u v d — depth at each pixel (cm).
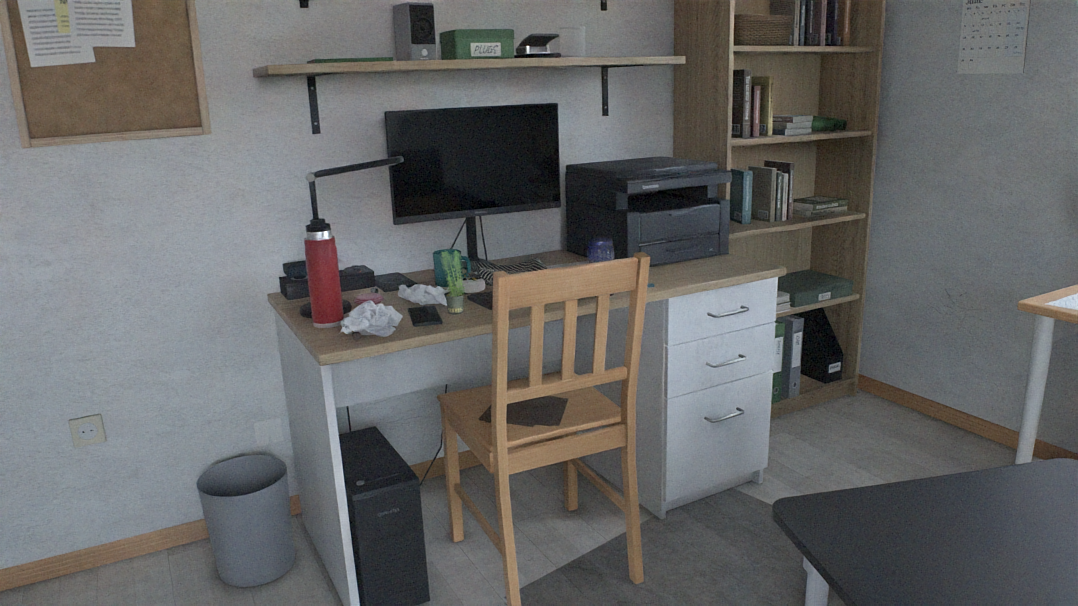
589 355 259.3
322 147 225.7
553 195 244.5
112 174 200.8
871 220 310.9
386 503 188.0
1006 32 249.6
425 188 226.7
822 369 313.5
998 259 265.9
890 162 298.6
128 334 211.3
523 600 201.2
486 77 245.3
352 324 184.4
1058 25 235.1
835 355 318.1
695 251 242.9
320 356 169.4
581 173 247.5
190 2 198.4
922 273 293.9
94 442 212.2
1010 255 261.8
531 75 252.6
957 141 272.4
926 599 82.6
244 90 212.0
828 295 303.0
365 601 191.4
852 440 282.3
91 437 211.5
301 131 221.8
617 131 273.3
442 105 240.4
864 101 293.2
